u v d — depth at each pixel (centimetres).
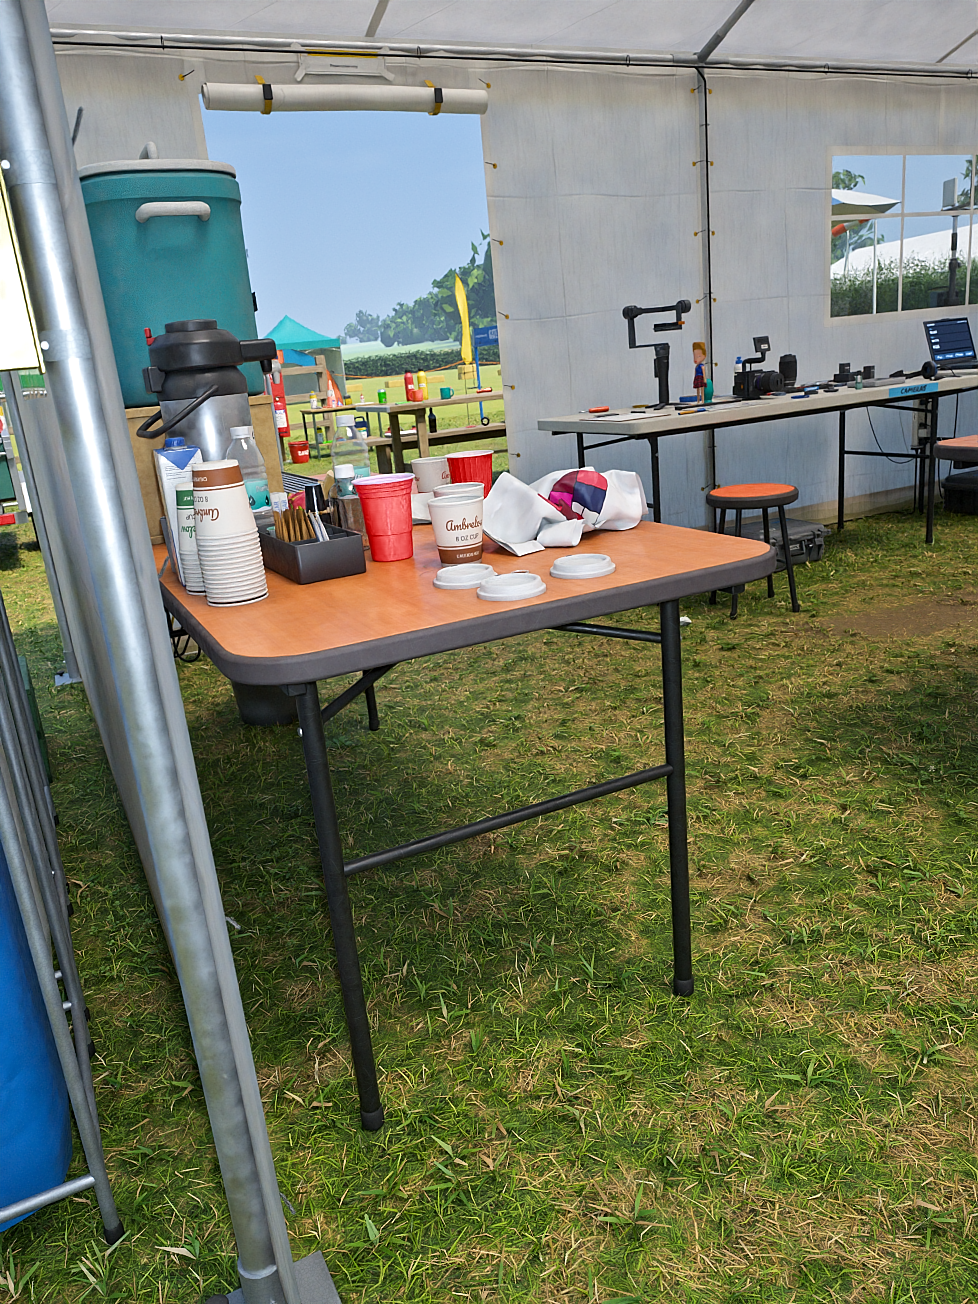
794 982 158.5
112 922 193.7
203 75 341.8
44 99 69.9
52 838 195.5
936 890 179.9
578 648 345.9
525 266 411.3
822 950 165.9
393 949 178.1
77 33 322.4
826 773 231.1
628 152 420.0
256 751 279.4
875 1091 131.7
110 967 181.1
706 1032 149.1
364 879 203.0
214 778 263.2
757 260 460.9
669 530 147.3
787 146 453.8
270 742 285.2
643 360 446.5
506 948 174.8
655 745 256.6
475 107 377.9
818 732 254.7
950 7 439.2
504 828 219.6
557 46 399.1
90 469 78.3
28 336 74.1
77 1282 117.4
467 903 190.8
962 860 188.9
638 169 423.8
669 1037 148.8
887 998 149.9
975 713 257.0
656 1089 138.7
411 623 108.8
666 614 138.7
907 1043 140.7
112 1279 116.2
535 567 130.9
